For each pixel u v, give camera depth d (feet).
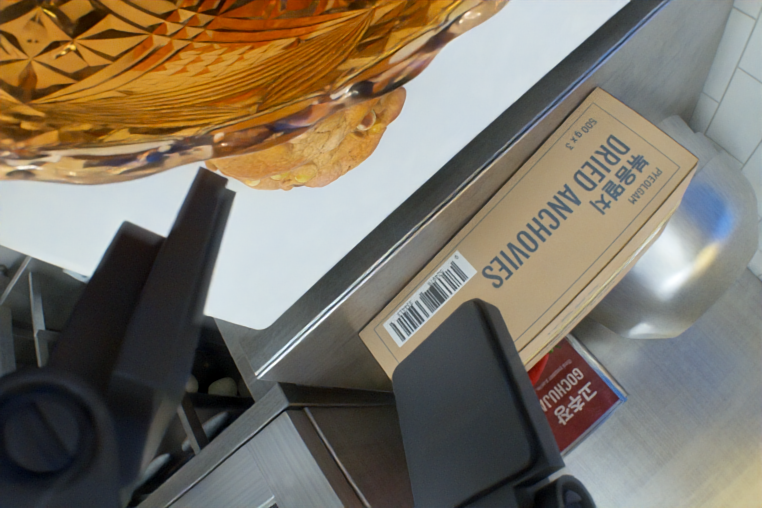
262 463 1.290
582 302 1.261
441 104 0.814
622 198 1.060
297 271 0.918
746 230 1.655
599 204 1.087
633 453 2.638
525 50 0.843
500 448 0.212
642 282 1.825
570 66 1.124
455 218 1.202
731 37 1.591
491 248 1.208
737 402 2.450
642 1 1.106
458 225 1.246
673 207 1.250
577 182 1.129
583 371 2.062
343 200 0.845
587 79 1.100
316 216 0.829
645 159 1.048
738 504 2.205
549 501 0.190
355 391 1.964
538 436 0.203
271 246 0.808
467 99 0.851
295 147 0.561
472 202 1.197
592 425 1.947
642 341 2.878
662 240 1.725
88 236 0.529
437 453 0.249
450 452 0.241
